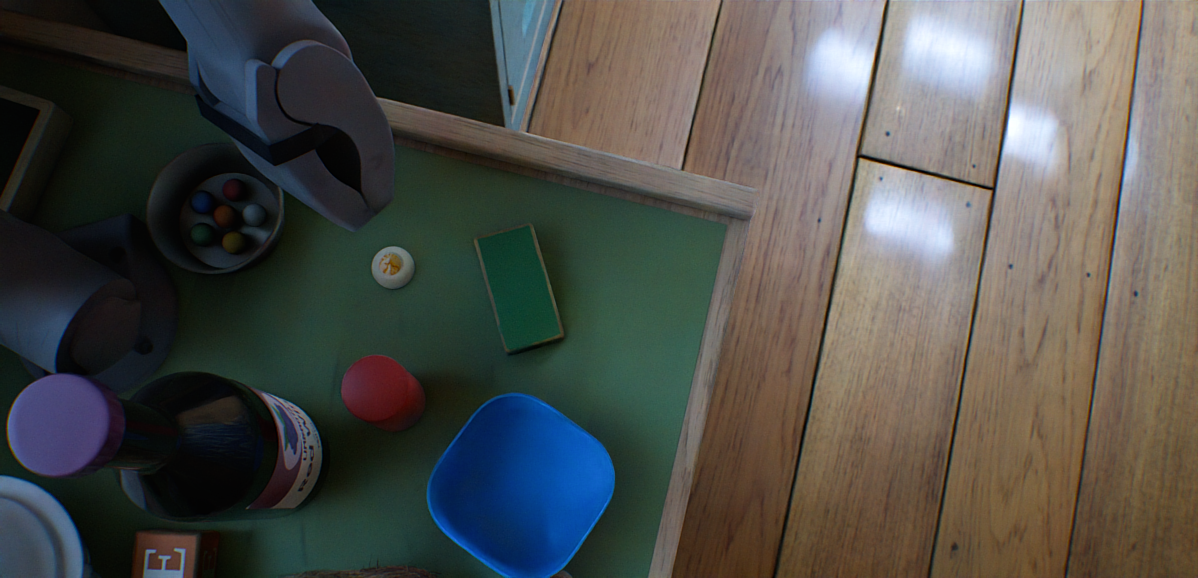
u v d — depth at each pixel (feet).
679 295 2.294
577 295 2.284
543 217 2.317
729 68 4.387
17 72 2.334
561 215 2.320
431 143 2.325
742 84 4.374
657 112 4.331
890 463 4.077
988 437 4.114
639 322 2.278
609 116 4.319
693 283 2.301
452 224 2.305
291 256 2.274
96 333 1.839
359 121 1.862
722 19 4.431
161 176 2.180
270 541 2.150
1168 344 4.225
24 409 1.222
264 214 2.242
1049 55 4.467
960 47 4.454
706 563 3.968
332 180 1.878
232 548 2.143
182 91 2.343
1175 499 4.095
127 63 2.291
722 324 2.288
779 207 4.271
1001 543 4.031
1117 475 4.105
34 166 2.210
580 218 2.320
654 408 2.241
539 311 2.207
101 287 1.825
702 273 2.307
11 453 2.162
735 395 4.105
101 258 2.171
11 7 3.207
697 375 2.262
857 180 4.311
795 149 4.325
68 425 1.221
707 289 2.300
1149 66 4.479
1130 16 4.525
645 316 2.281
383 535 2.163
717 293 2.301
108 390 1.257
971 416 4.129
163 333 2.190
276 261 2.271
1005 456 4.102
